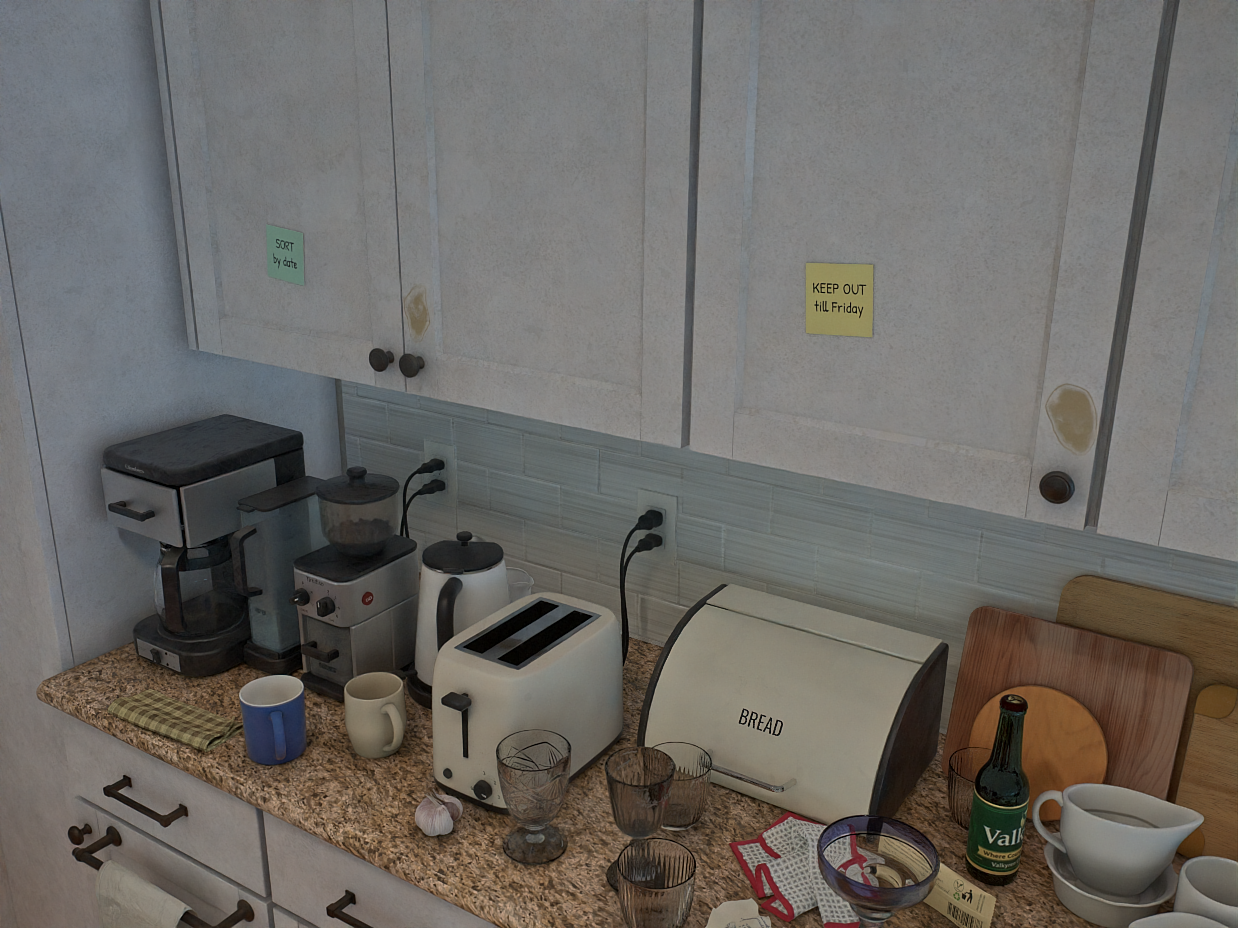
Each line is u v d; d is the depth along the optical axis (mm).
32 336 1641
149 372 1812
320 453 2152
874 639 1535
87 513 1767
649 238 1324
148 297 1786
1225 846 1360
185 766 1567
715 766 1459
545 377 1462
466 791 1458
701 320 1315
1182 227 1023
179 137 1717
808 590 1705
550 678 1425
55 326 1667
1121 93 1021
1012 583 1530
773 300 1267
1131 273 1074
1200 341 1044
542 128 1370
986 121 1095
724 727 1497
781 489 1684
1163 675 1393
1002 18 1063
